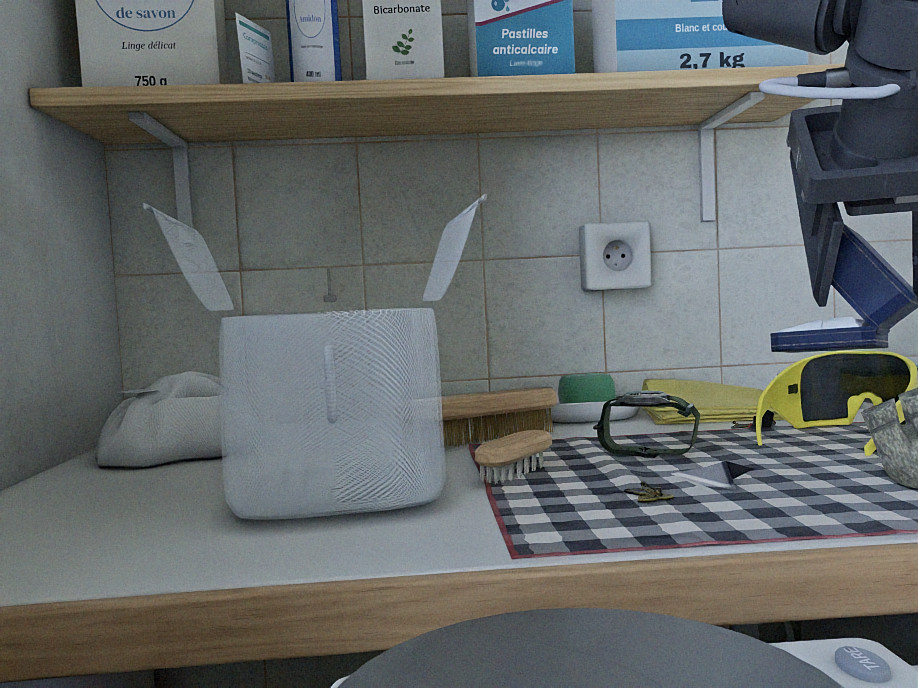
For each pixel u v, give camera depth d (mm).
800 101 926
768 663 242
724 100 901
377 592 413
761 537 458
